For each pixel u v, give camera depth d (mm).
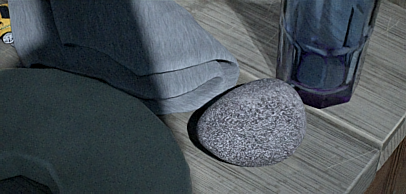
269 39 649
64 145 532
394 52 642
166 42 611
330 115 593
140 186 510
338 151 568
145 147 532
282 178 550
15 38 616
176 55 600
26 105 556
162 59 598
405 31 660
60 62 601
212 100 587
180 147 567
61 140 535
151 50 606
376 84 616
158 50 606
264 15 669
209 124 538
